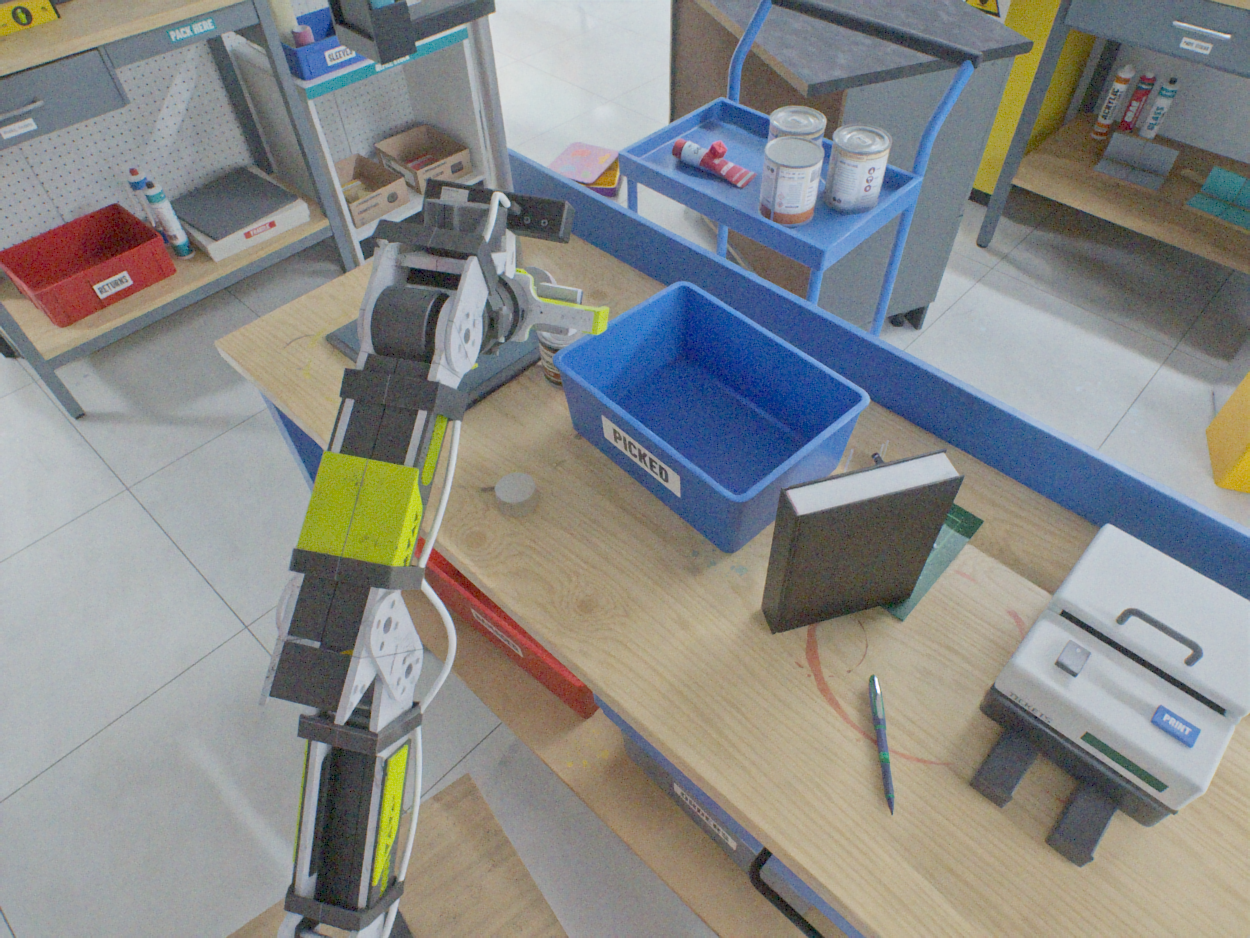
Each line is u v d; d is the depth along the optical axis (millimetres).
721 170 1544
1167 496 856
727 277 1131
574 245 1309
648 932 1432
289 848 1523
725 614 866
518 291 686
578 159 3070
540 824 1551
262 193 2465
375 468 542
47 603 1870
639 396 1075
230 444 2192
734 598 879
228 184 2499
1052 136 2750
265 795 1587
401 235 574
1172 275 2676
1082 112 2862
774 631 844
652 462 911
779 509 725
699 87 2499
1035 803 738
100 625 1833
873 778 753
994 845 714
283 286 2646
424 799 1581
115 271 2191
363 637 520
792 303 1073
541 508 960
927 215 2146
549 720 1454
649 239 1201
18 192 2228
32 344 2064
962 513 950
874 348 1019
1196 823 726
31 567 1935
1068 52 2622
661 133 1614
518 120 3378
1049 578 895
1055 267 2705
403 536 535
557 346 1030
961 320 2527
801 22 1938
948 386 973
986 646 841
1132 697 693
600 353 1005
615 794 1369
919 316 2459
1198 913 679
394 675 563
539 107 3453
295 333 1168
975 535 933
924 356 2418
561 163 3050
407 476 538
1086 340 2464
